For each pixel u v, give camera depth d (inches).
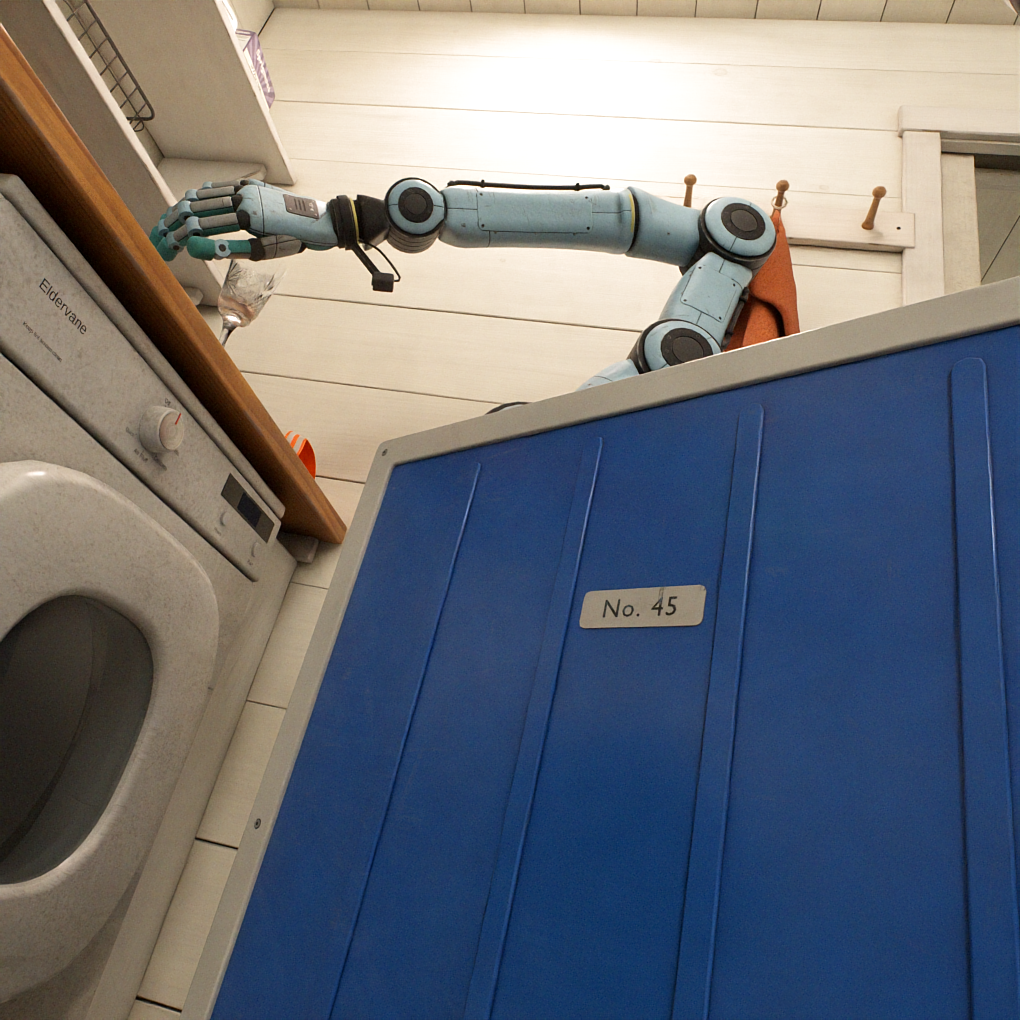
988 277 82.13
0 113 23.56
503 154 67.51
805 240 58.46
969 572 10.24
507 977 11.64
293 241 36.43
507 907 12.09
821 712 10.66
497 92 71.49
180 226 35.34
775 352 14.06
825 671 10.89
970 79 65.61
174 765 35.09
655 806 11.48
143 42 58.67
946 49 67.74
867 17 70.36
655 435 15.08
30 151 24.74
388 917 13.52
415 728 15.31
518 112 69.96
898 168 61.78
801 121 65.42
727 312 39.31
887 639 10.58
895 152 62.63
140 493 32.77
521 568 15.62
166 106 63.63
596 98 69.61
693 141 65.73
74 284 27.47
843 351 13.15
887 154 62.62
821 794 10.16
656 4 73.37
